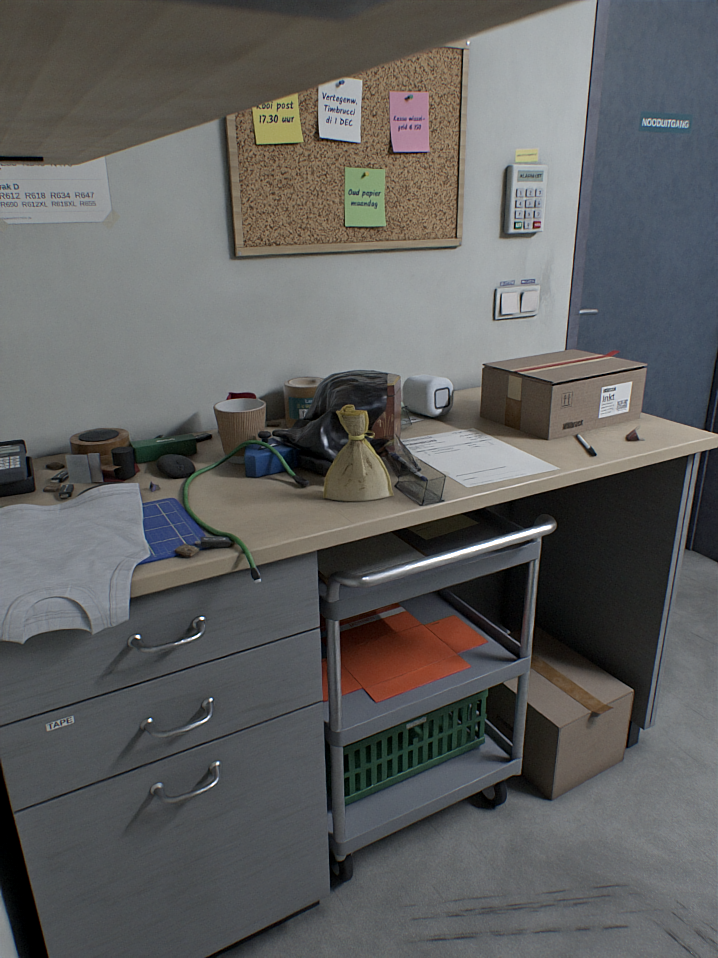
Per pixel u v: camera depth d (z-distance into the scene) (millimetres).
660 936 1419
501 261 1884
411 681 1499
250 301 1584
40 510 1182
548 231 1930
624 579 1804
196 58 221
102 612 950
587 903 1487
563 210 1932
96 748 1051
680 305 2515
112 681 1030
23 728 986
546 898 1499
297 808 1291
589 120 1877
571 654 1930
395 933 1432
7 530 1109
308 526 1126
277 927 1447
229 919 1295
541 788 1767
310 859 1350
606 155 2146
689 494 1617
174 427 1589
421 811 1523
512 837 1644
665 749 1901
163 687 1075
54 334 1410
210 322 1555
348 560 1414
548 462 1387
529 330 2005
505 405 1606
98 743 1051
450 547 1470
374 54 219
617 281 2330
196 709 1117
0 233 1313
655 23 2083
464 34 194
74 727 1023
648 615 1756
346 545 1477
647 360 2520
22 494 1268
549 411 1495
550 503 1994
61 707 1008
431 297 1813
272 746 1217
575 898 1498
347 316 1713
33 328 1388
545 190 1853
